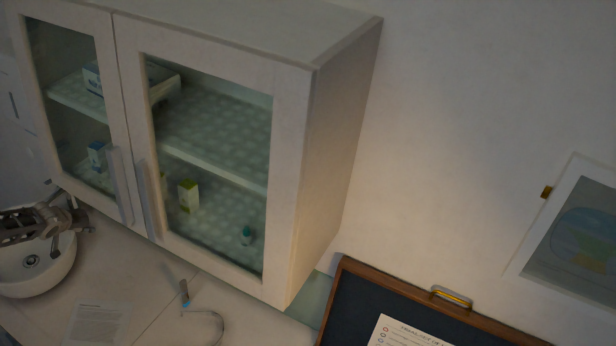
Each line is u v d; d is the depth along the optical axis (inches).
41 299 54.07
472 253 38.01
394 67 32.07
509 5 25.86
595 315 34.06
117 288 57.47
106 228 65.53
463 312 40.74
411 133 34.46
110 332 52.16
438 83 31.13
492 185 33.49
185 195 41.27
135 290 57.66
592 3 23.27
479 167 33.20
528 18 25.72
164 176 42.26
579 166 28.33
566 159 29.40
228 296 58.95
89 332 51.65
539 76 27.35
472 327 41.15
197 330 54.30
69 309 53.70
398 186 37.89
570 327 37.12
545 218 31.77
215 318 56.02
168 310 56.00
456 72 30.04
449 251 39.13
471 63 29.17
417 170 36.08
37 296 54.31
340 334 50.35
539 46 26.31
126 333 52.43
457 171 34.33
